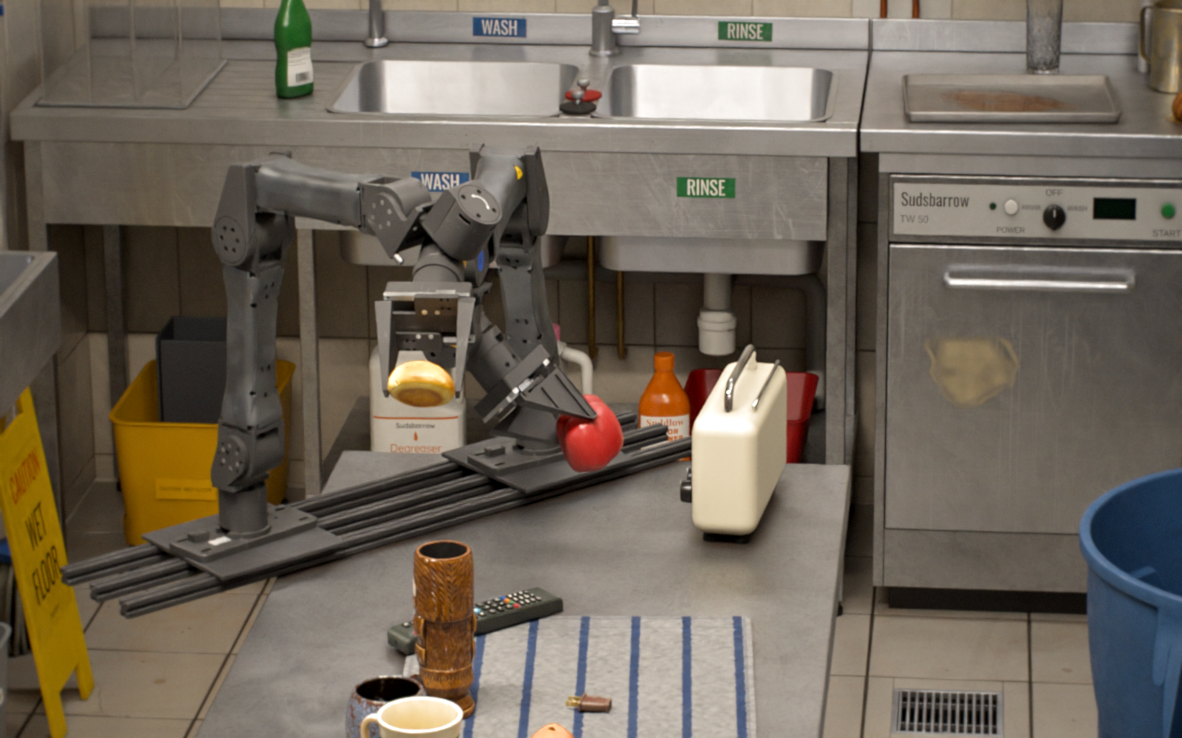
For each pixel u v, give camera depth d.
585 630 4.238
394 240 4.147
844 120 6.577
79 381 7.410
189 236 7.391
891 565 6.769
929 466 6.684
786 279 7.229
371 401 6.889
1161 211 6.496
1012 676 6.529
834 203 6.584
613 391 7.386
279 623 4.276
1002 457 6.664
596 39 7.073
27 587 6.201
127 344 7.431
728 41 7.139
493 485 4.706
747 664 4.137
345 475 4.770
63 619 6.377
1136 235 6.520
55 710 6.263
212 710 4.032
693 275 7.248
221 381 7.116
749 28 7.127
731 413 4.493
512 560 4.468
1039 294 6.571
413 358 6.859
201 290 7.421
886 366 6.664
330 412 7.465
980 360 6.617
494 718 3.995
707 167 6.571
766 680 4.102
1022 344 6.600
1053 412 6.630
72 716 6.388
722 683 4.084
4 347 5.561
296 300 7.405
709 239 6.658
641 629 4.240
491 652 4.176
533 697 4.050
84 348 7.446
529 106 7.046
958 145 6.502
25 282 5.705
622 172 6.591
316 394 6.794
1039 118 6.541
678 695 4.053
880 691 6.468
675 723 3.978
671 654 4.167
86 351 7.463
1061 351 6.596
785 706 4.031
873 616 6.815
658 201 6.599
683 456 4.820
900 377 6.642
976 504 6.695
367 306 7.393
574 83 6.860
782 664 4.146
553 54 7.100
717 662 4.143
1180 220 6.504
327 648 4.202
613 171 6.592
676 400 6.806
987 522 6.702
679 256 6.675
